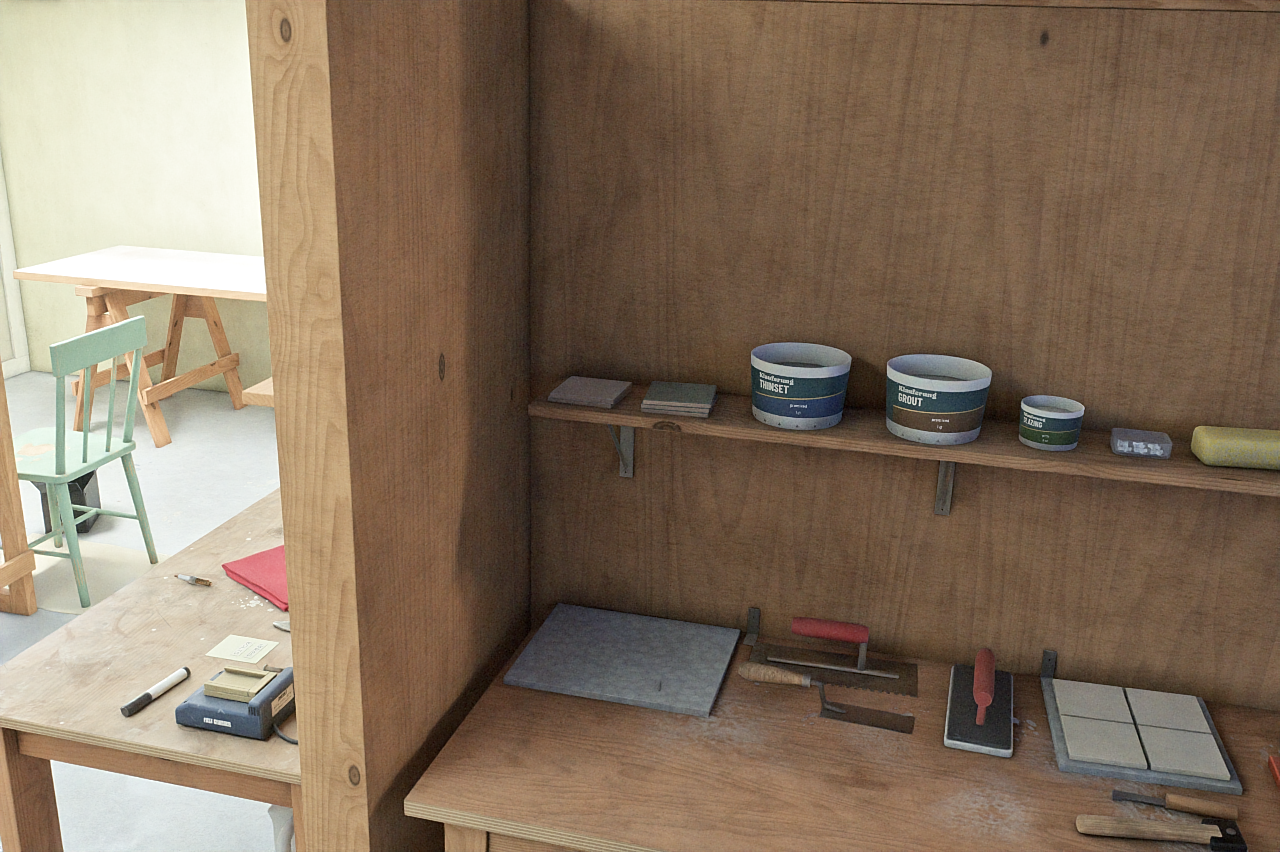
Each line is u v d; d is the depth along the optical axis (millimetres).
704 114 1874
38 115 5918
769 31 1812
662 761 1741
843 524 2018
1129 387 1833
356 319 1444
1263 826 1635
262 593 2192
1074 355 1840
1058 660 1993
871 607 2050
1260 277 1740
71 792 2926
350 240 1409
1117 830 1592
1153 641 1942
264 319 5935
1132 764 1736
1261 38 1650
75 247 6092
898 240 1856
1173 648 1937
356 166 1404
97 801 2895
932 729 1842
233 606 2165
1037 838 1596
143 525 4107
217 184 5778
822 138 1839
